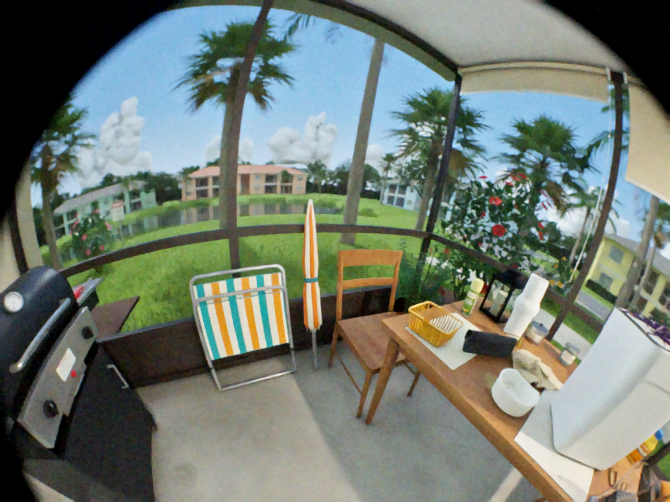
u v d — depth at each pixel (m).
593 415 0.270
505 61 0.477
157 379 1.016
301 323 1.499
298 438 1.020
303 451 0.962
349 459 0.966
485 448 1.057
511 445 0.390
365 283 1.229
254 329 1.149
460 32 0.370
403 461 0.984
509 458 0.432
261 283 1.115
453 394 0.545
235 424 0.996
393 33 0.521
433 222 1.579
